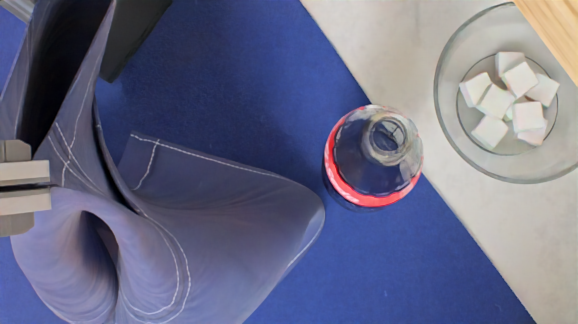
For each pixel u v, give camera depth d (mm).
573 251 641
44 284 465
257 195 614
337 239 639
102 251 543
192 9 650
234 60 648
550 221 643
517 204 644
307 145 643
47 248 405
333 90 646
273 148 643
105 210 383
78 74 421
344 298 636
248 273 536
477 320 635
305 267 637
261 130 644
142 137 642
